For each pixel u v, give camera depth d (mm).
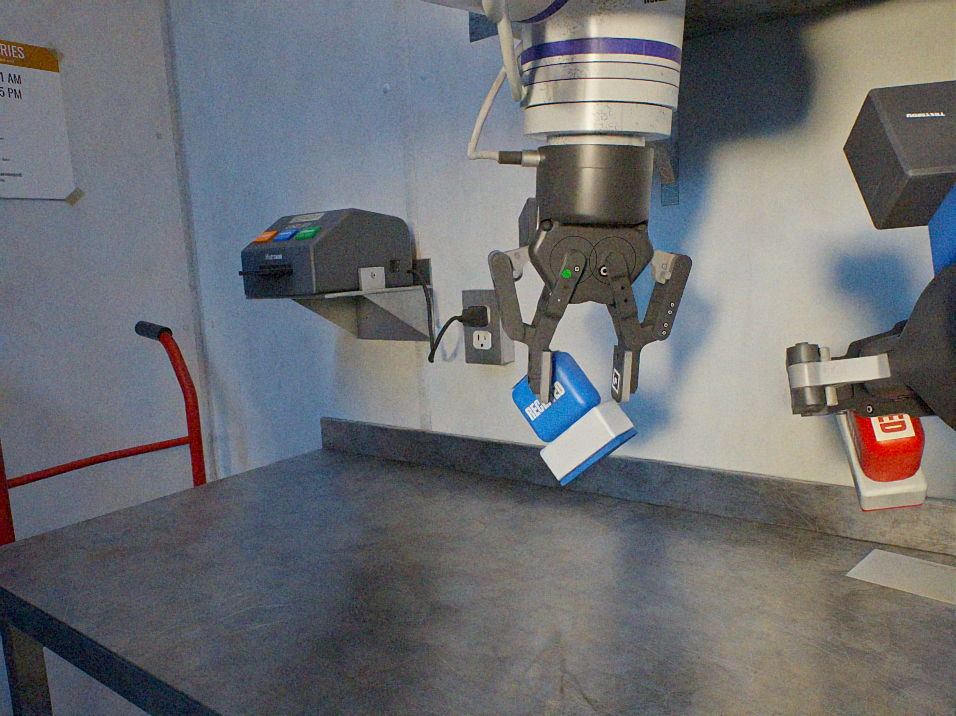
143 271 1528
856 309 824
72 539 967
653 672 591
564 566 802
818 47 809
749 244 885
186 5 1497
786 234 858
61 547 940
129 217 1499
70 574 852
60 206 1392
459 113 1119
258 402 1548
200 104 1518
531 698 565
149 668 638
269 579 809
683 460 979
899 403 293
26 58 1331
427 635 669
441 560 836
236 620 717
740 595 714
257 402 1550
